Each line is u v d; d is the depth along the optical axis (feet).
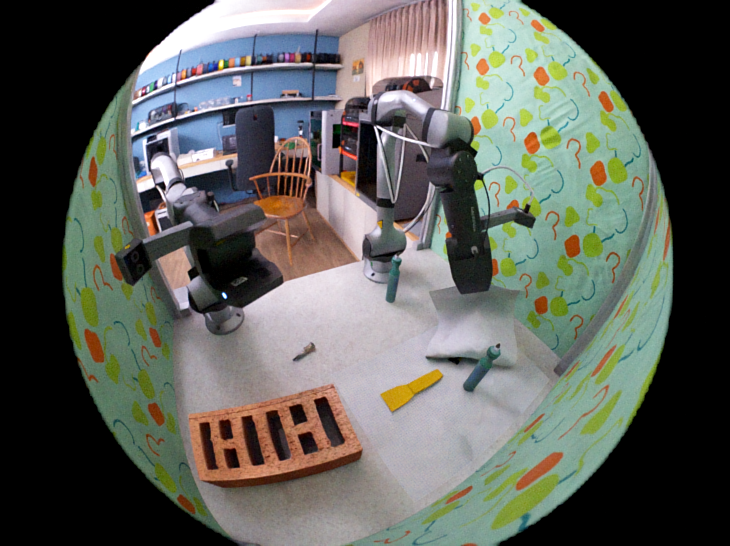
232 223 0.696
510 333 1.635
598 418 0.307
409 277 2.431
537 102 1.279
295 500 0.843
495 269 2.144
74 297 0.374
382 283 2.321
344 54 8.247
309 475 0.974
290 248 6.562
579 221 1.324
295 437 0.935
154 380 0.984
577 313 1.460
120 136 0.780
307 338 1.758
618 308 0.943
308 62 8.103
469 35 1.434
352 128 7.915
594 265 1.277
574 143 1.162
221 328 1.667
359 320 1.944
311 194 11.413
